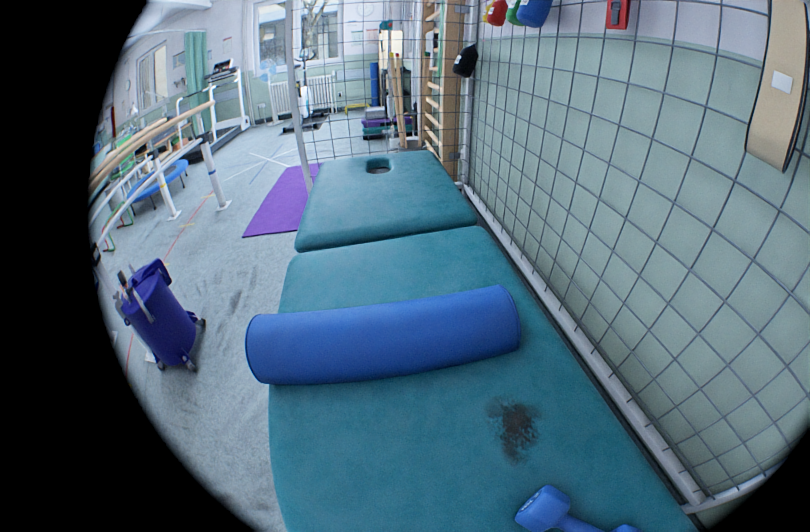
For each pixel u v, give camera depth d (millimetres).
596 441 312
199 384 541
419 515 205
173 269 971
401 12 4065
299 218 1590
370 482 238
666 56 439
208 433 392
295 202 1755
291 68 1027
